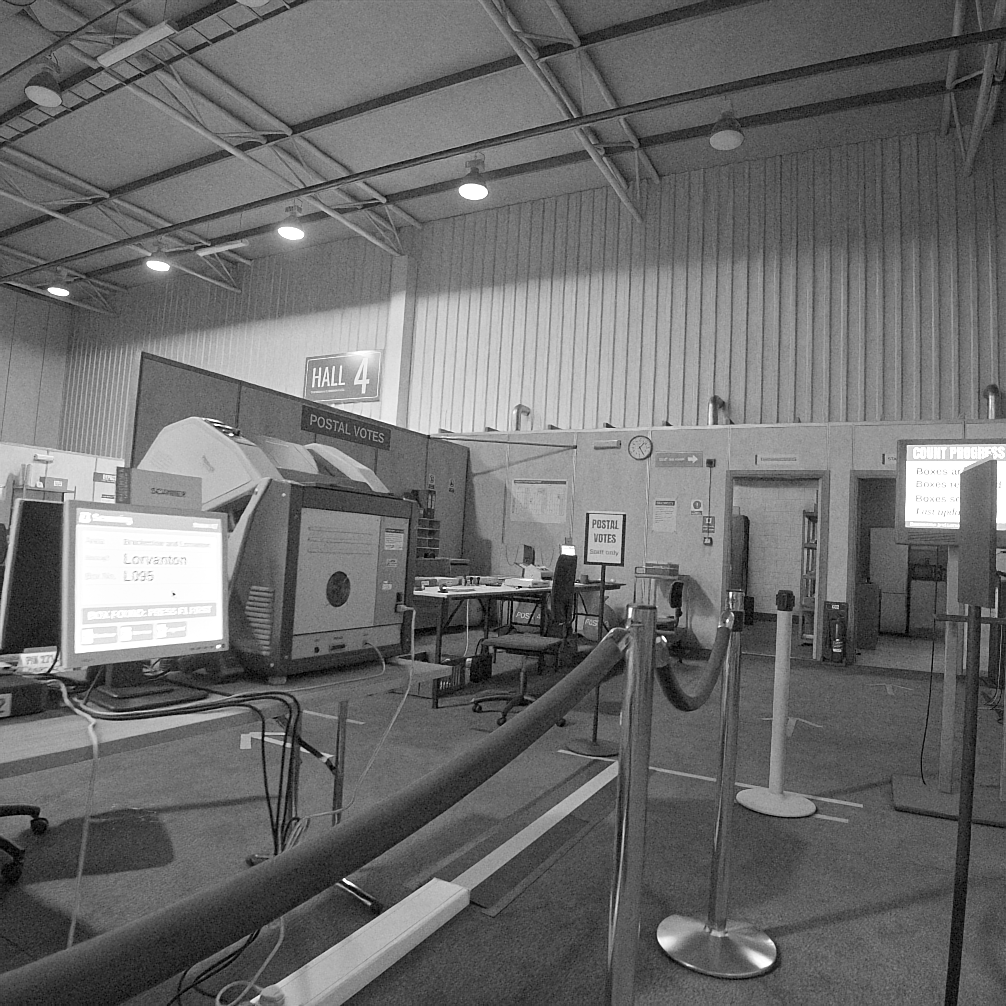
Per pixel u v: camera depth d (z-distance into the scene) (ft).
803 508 41.337
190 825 8.151
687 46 34.488
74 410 77.636
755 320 43.631
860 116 38.896
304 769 10.517
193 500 5.009
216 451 5.776
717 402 42.666
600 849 8.251
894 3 30.307
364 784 10.044
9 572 4.520
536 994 5.382
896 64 34.313
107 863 7.005
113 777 9.505
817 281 42.051
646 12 32.367
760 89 37.370
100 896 6.339
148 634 4.587
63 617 4.116
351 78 38.542
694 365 45.153
